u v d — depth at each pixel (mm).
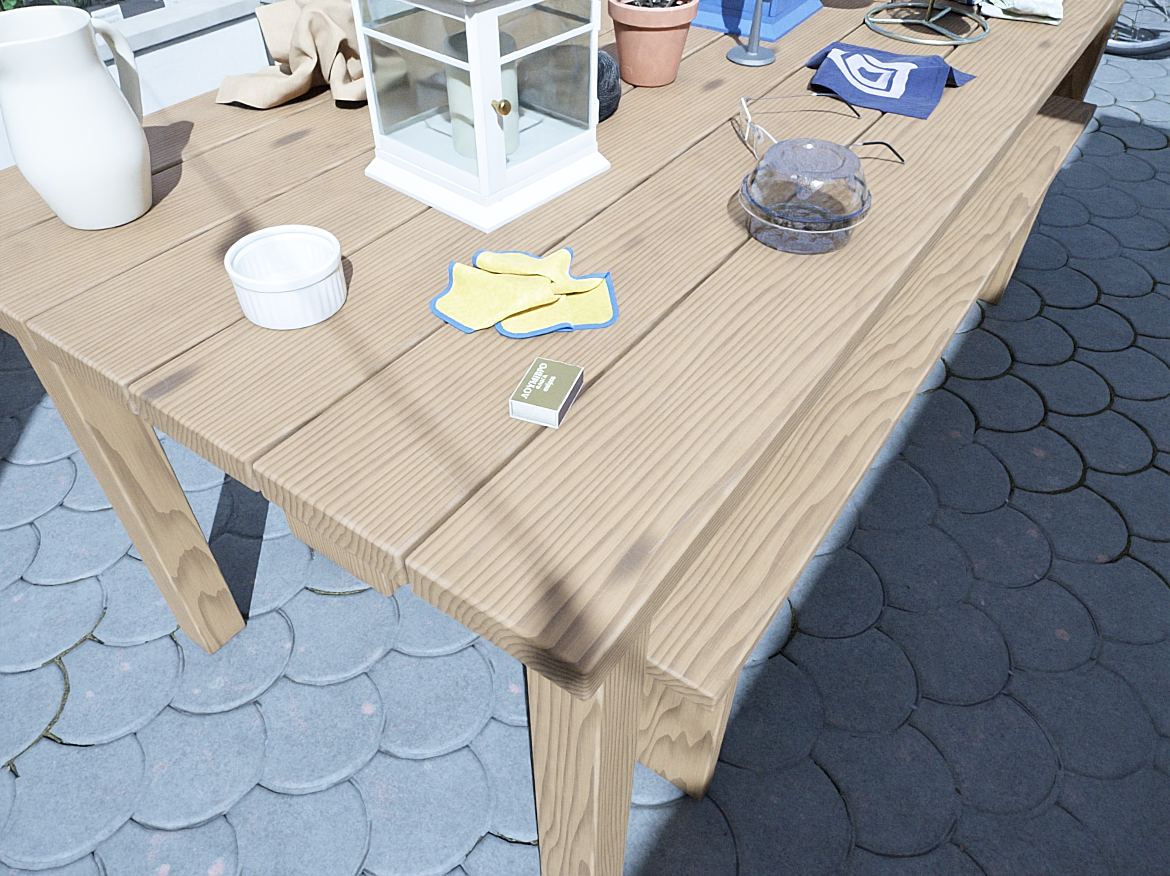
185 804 1152
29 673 1298
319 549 1455
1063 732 1231
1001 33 1195
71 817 1139
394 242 778
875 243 778
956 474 1611
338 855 1104
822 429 1045
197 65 2095
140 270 742
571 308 699
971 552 1474
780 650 1337
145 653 1323
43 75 693
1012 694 1276
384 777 1180
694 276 737
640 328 682
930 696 1274
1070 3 1295
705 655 812
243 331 677
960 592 1412
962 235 1386
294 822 1135
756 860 1101
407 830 1128
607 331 678
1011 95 1033
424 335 678
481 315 684
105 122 736
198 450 614
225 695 1271
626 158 905
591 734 643
